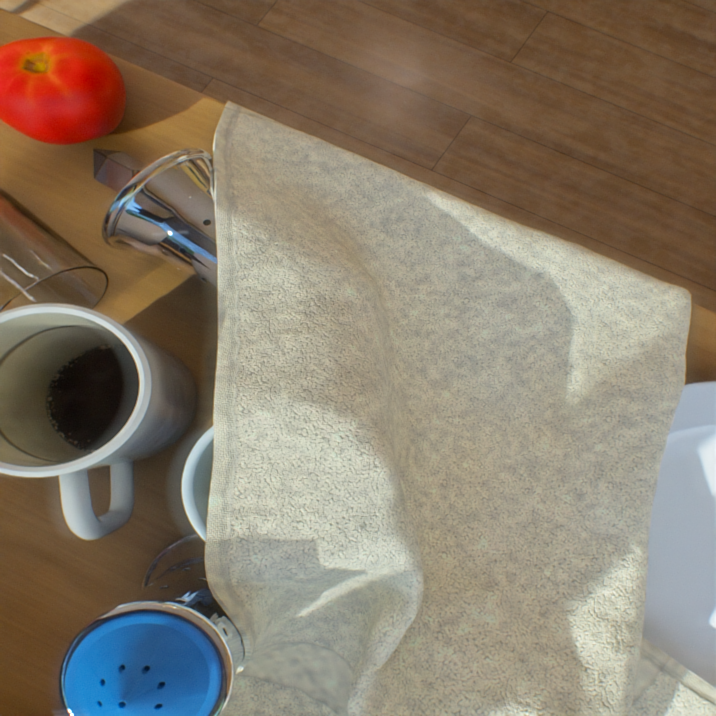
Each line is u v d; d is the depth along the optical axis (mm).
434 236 344
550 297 334
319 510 231
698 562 309
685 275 1112
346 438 236
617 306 332
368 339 276
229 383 249
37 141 357
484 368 328
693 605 305
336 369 255
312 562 229
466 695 231
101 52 319
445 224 345
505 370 327
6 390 283
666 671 283
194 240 287
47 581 312
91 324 270
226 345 262
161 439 288
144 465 323
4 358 273
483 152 1154
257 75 1182
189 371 323
